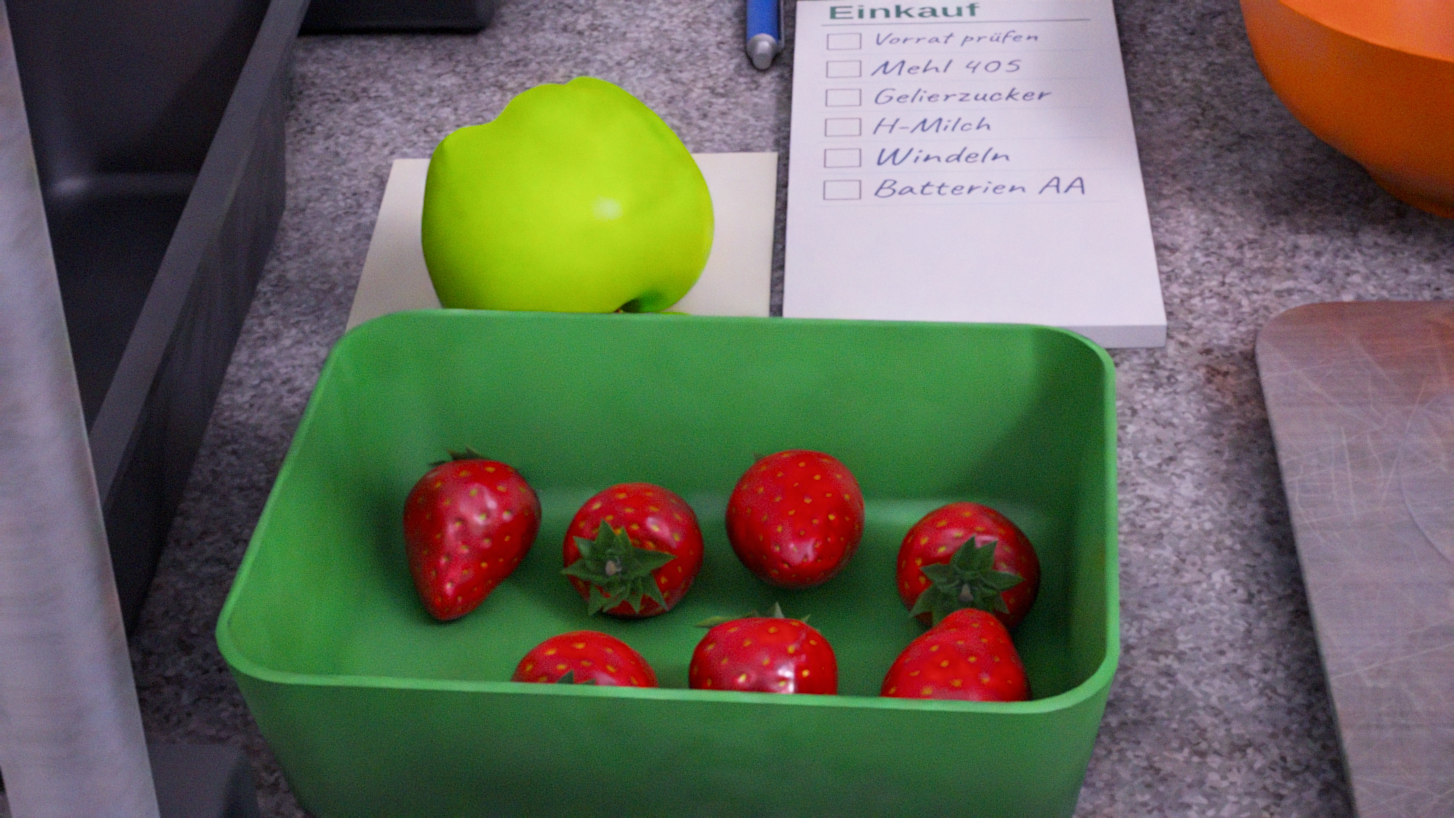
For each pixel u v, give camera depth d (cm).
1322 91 73.0
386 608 63.9
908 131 80.8
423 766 55.6
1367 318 69.4
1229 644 61.9
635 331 64.6
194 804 48.1
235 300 72.5
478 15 88.0
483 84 86.2
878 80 83.5
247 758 49.6
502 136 68.5
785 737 53.6
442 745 55.0
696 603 63.6
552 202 67.5
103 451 57.5
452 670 62.0
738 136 82.6
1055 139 80.0
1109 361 62.0
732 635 57.9
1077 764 54.5
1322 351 68.2
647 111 70.4
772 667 57.3
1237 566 64.2
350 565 63.3
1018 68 83.8
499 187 67.8
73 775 42.2
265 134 74.9
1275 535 65.2
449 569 62.6
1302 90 73.9
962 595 60.4
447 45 88.6
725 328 64.3
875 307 72.9
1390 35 82.4
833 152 80.0
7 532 39.8
